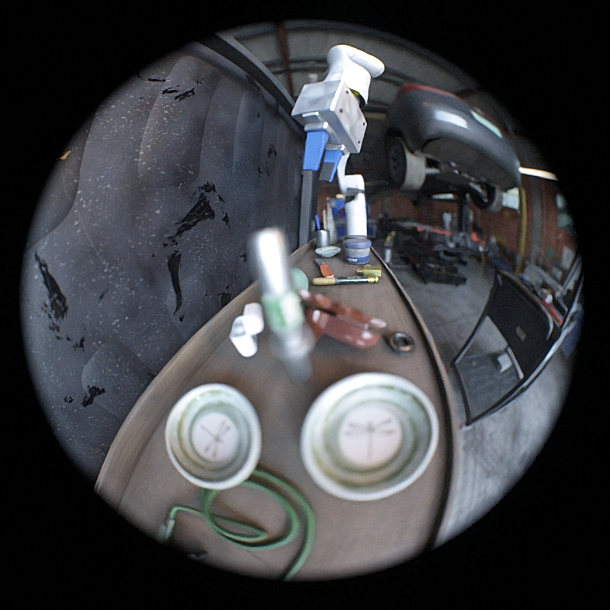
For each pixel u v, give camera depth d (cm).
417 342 13.6
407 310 18.9
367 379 9.8
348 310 10.7
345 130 9.4
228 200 21.0
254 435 6.9
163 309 14.5
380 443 6.0
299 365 10.7
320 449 6.4
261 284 7.2
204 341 16.3
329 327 14.7
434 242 112.1
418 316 16.1
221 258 24.3
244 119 12.3
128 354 8.6
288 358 9.3
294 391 12.0
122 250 7.1
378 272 28.3
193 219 15.8
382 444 5.9
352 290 26.7
